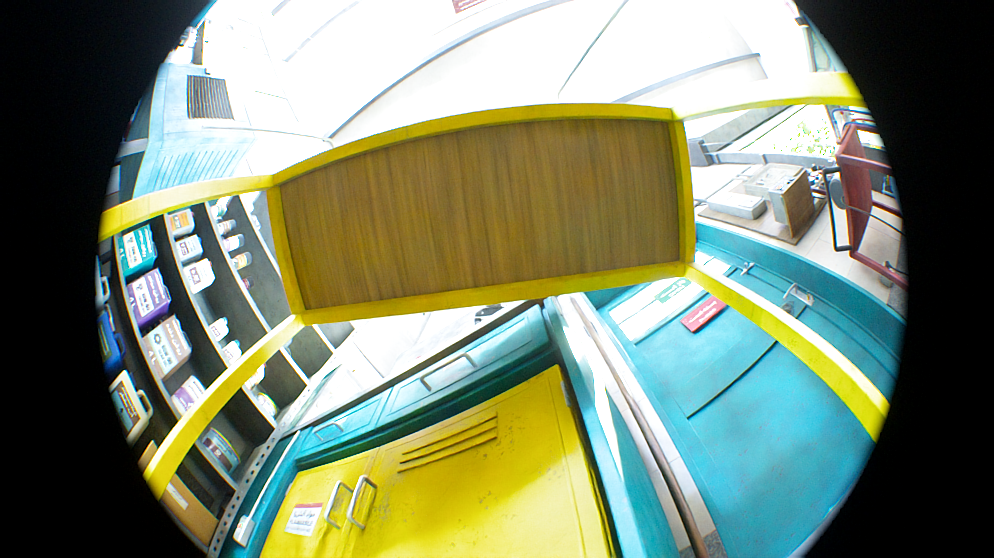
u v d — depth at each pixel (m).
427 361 0.782
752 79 2.986
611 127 0.554
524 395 0.505
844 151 0.319
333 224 0.610
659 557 0.176
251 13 1.710
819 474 0.258
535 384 0.514
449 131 0.544
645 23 2.910
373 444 0.626
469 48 3.179
